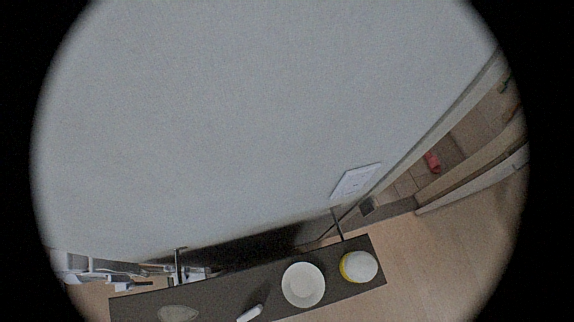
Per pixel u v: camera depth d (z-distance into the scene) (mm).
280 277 550
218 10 115
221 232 583
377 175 496
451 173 1313
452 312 1335
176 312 511
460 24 160
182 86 154
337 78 189
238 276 552
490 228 1593
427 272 1479
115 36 109
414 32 162
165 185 276
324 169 374
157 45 122
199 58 139
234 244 807
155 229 421
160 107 165
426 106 273
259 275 553
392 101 243
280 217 609
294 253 1573
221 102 179
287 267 560
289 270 539
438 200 1394
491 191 1741
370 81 203
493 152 991
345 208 755
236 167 284
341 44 158
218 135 216
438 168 1831
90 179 218
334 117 242
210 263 1172
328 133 270
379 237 1609
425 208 1542
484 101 1574
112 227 355
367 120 267
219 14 118
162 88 150
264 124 220
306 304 503
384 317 1361
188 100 167
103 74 126
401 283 1456
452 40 177
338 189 478
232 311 514
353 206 753
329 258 568
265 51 148
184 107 172
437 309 1357
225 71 154
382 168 459
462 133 1879
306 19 134
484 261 1478
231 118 199
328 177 416
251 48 143
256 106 194
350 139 300
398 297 1414
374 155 379
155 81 144
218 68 150
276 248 1337
